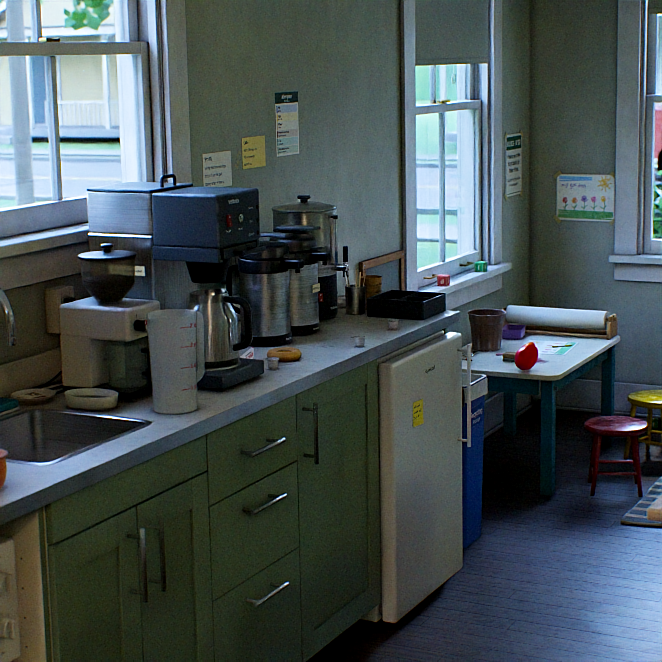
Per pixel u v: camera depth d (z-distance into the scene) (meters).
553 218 7.162
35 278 3.790
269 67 4.838
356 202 5.482
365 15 5.448
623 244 7.005
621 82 6.878
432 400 4.625
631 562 5.102
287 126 4.970
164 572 3.308
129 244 3.783
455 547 4.884
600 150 6.999
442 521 4.766
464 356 6.147
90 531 3.120
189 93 4.418
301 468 3.964
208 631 3.583
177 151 4.344
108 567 3.201
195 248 3.696
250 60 4.726
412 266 5.932
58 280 3.909
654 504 2.911
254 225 3.811
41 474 3.027
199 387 3.798
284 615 3.932
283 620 3.928
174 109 4.315
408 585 4.549
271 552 3.844
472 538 5.324
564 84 7.023
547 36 7.021
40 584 3.014
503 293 6.953
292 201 5.038
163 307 3.819
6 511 2.830
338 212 5.355
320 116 5.181
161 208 3.720
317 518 4.087
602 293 7.114
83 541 3.100
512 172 6.944
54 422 3.571
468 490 5.246
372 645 4.430
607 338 6.437
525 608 4.700
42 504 2.928
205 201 3.658
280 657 3.927
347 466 4.237
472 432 5.233
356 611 4.337
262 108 4.814
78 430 3.542
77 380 3.701
